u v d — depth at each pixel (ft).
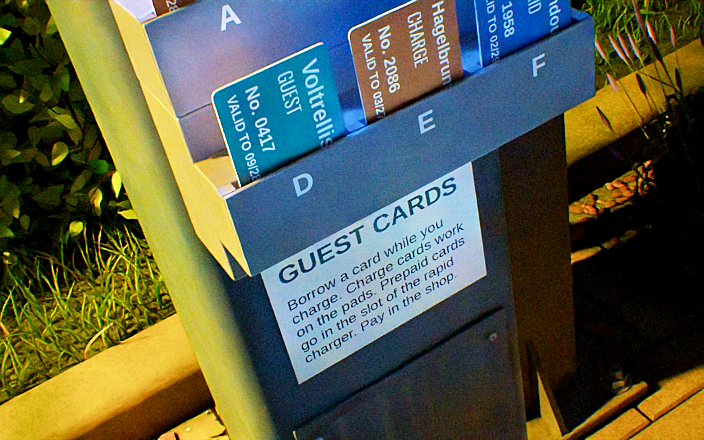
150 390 4.636
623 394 4.327
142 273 5.280
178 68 1.284
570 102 1.543
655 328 4.676
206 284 1.746
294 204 1.349
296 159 1.335
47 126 4.962
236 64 1.327
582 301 4.918
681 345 4.562
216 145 1.375
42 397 4.673
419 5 1.316
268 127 1.285
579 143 5.470
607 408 4.283
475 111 1.443
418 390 2.159
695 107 5.225
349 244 1.823
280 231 1.360
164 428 4.791
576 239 5.269
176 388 4.701
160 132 1.481
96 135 5.400
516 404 2.419
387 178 1.417
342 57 1.414
